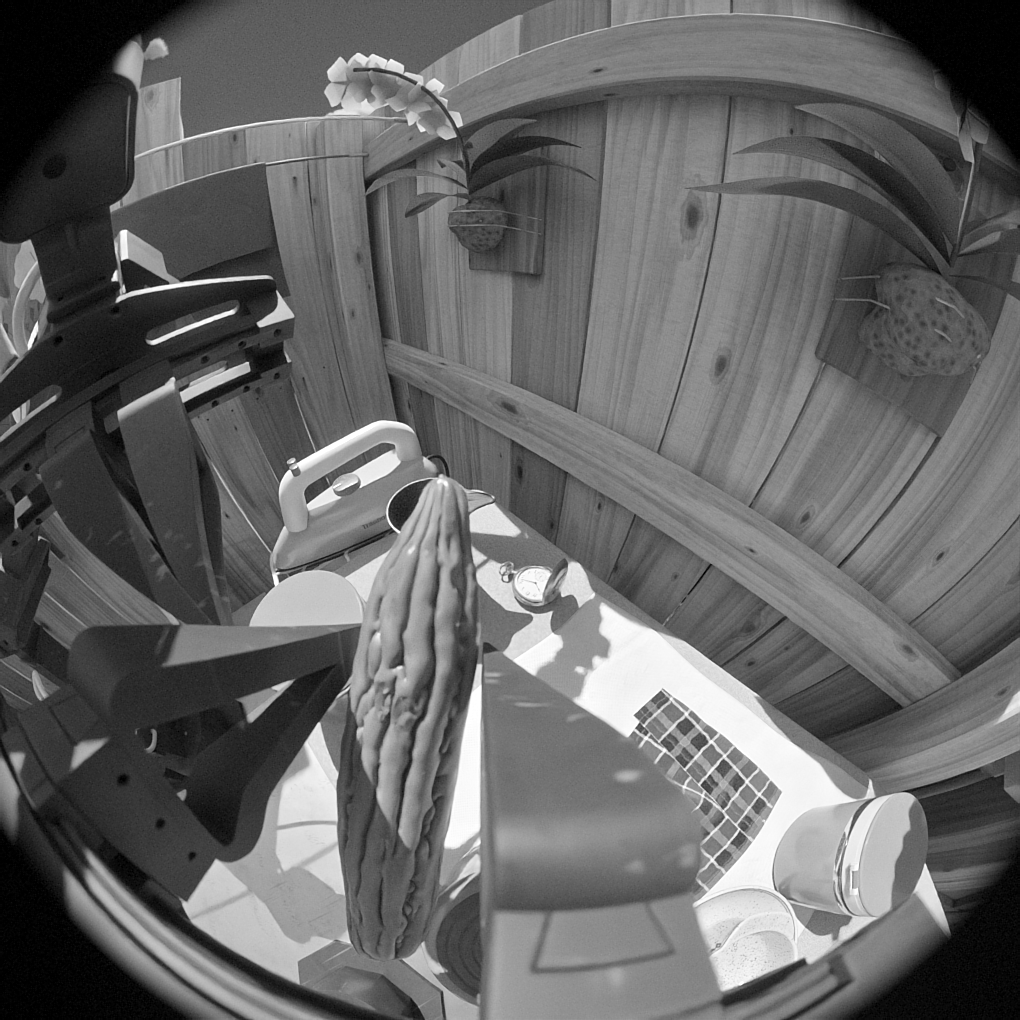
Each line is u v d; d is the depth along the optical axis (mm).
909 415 154
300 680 66
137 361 52
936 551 161
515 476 680
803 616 295
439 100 179
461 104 230
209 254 310
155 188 175
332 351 733
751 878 127
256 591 891
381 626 68
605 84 140
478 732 257
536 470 618
